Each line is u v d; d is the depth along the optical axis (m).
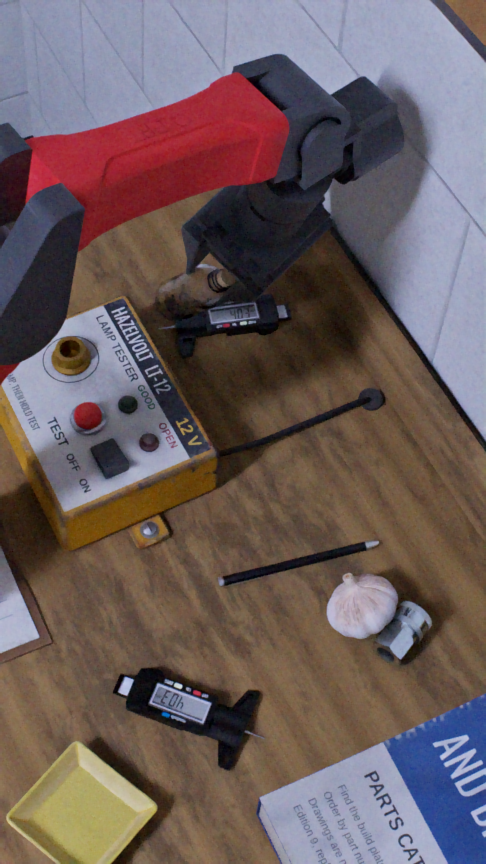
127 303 1.235
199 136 0.893
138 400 1.173
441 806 0.992
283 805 0.988
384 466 1.219
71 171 0.839
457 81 1.004
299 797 0.992
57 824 1.004
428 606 1.138
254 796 1.032
